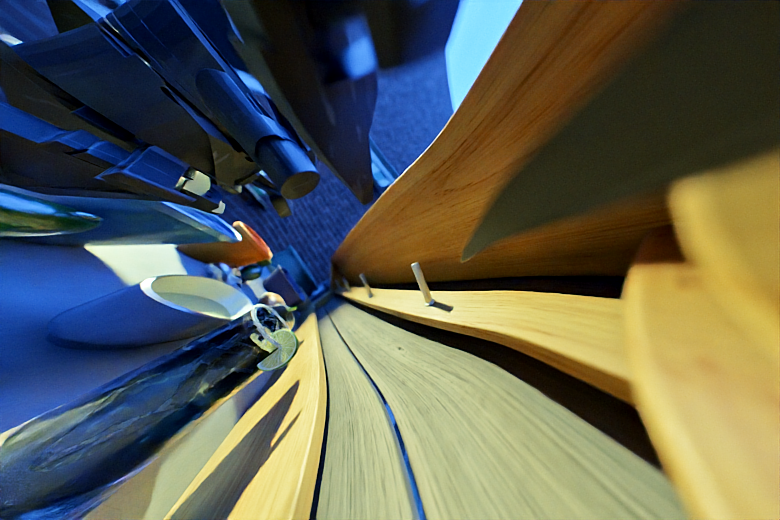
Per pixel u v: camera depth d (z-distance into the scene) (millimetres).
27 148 168
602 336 81
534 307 101
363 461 118
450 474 92
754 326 55
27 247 252
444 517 88
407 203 246
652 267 89
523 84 106
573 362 79
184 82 156
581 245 124
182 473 181
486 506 84
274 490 110
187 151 173
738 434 55
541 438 87
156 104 161
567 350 79
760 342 66
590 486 80
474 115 120
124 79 158
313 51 70
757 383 60
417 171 191
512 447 88
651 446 83
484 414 97
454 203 183
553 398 93
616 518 77
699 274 83
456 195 174
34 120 157
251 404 227
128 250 303
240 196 1304
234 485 138
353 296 503
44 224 213
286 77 67
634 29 93
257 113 157
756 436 55
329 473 129
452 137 135
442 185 179
